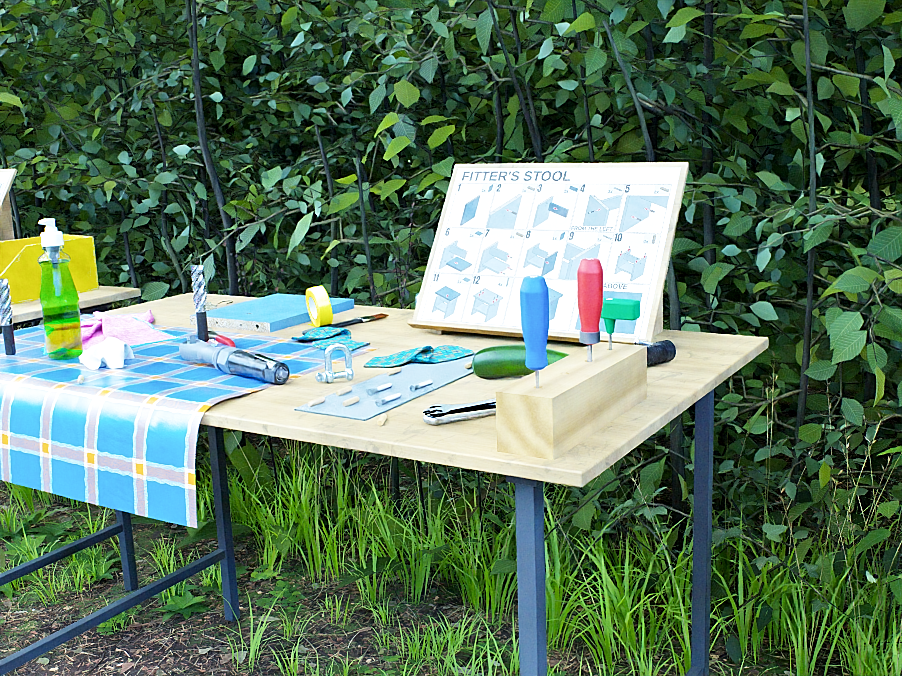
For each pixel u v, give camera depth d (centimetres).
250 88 905.0
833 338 184.5
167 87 444.9
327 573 257.2
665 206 167.9
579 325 167.6
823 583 232.8
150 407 143.4
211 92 451.8
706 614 179.5
